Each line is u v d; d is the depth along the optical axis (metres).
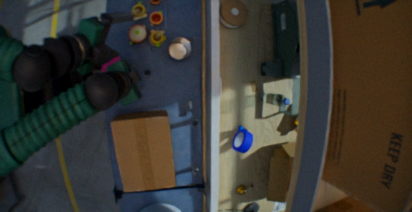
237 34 0.951
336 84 0.270
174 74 0.851
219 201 1.074
